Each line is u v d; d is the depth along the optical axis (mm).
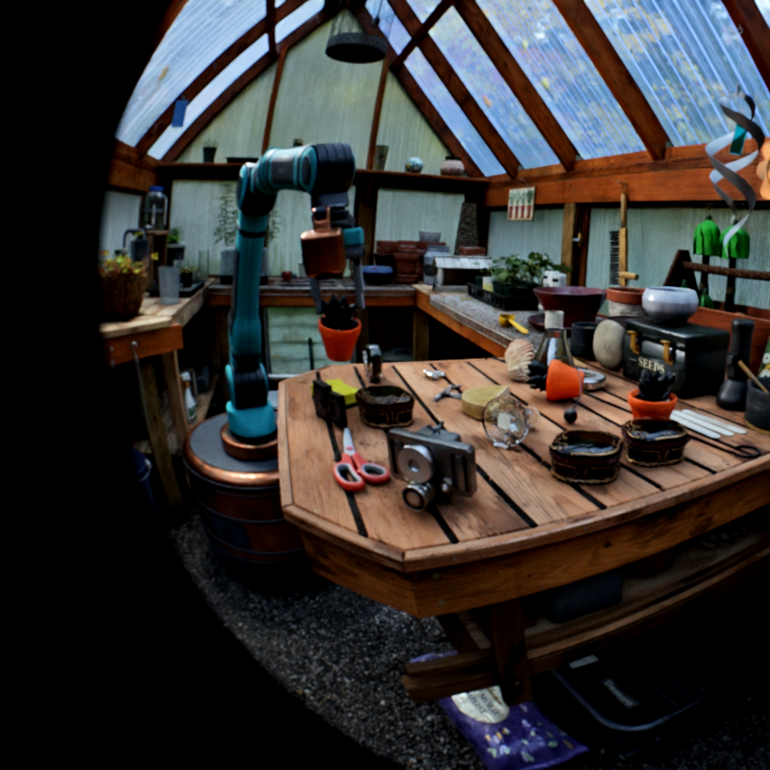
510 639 493
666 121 1796
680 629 1018
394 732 625
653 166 1839
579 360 1311
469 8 1845
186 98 1445
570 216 2267
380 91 2632
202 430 1054
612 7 1507
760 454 758
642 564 758
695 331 1083
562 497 584
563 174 2323
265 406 1131
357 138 2642
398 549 408
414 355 2576
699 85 1564
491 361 1206
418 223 2981
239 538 887
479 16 1882
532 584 507
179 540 895
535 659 543
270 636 755
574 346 1313
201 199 1983
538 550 510
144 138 1299
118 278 839
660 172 1811
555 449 630
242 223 944
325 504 443
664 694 771
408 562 393
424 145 2941
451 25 2143
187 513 1040
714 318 1333
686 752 735
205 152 1823
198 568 836
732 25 1301
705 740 778
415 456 481
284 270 2419
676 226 1847
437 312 2197
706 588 764
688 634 993
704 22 1351
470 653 488
